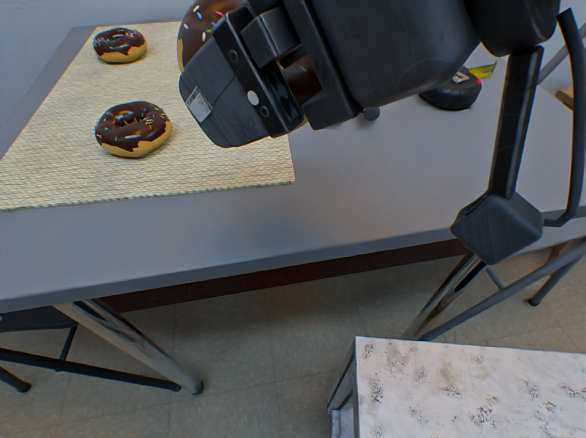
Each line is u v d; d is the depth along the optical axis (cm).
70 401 86.4
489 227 12.2
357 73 9.2
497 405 36.6
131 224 30.1
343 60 9.2
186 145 37.0
